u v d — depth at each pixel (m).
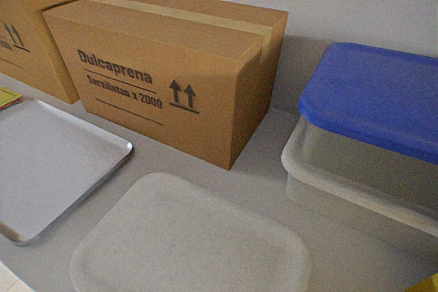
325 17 0.553
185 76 0.470
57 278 0.427
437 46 0.491
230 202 0.415
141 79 0.533
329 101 0.376
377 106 0.367
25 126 0.686
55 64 0.690
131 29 0.484
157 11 0.559
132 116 0.643
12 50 0.747
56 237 0.478
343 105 0.368
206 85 0.459
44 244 0.469
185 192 0.431
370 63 0.461
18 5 0.583
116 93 0.612
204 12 0.557
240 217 0.398
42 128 0.680
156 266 0.344
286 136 0.681
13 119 0.707
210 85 0.455
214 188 0.560
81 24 0.516
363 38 0.543
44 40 0.644
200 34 0.467
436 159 0.303
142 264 0.346
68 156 0.607
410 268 0.441
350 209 0.454
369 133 0.324
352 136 0.337
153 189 0.435
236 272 0.339
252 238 0.373
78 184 0.549
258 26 0.496
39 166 0.585
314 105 0.366
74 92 0.773
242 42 0.442
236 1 0.628
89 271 0.340
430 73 0.436
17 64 0.792
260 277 0.335
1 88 0.824
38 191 0.535
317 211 0.514
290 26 0.601
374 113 0.355
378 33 0.524
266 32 0.474
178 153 0.635
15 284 2.329
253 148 0.648
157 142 0.663
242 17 0.534
